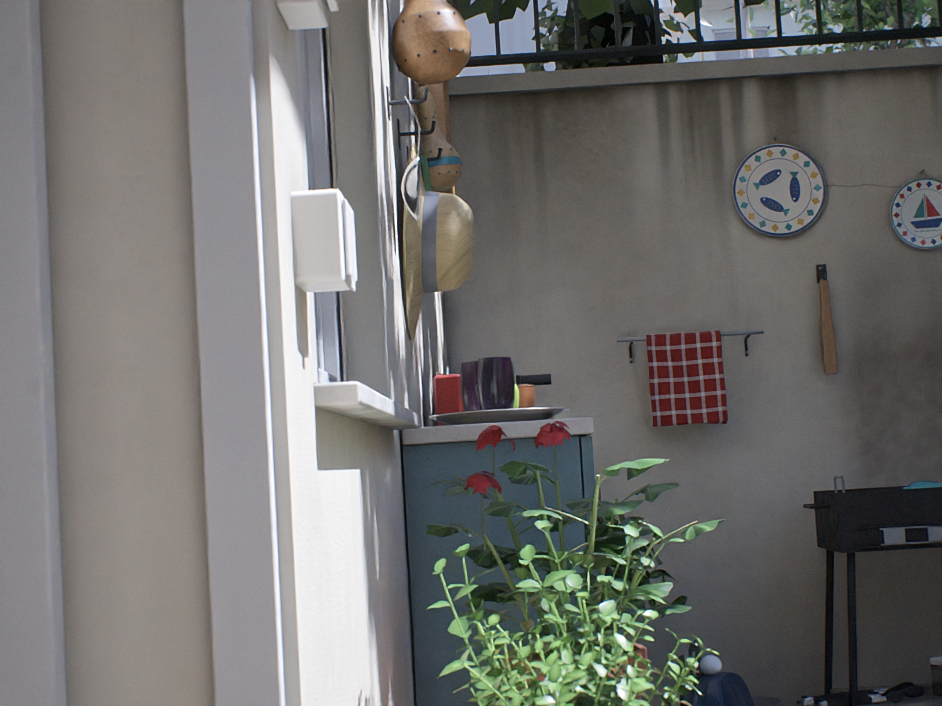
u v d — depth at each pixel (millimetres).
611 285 4430
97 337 1208
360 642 1636
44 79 1224
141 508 1198
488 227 4452
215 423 1185
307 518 1281
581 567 2138
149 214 1214
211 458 1183
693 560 4370
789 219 4419
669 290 4425
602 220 4444
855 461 4378
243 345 1188
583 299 4430
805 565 4361
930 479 4369
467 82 4453
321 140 2250
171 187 1215
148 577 1194
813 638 4346
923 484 4279
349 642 1534
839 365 4398
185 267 1210
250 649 1172
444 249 2696
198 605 1191
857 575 4355
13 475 1170
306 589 1250
